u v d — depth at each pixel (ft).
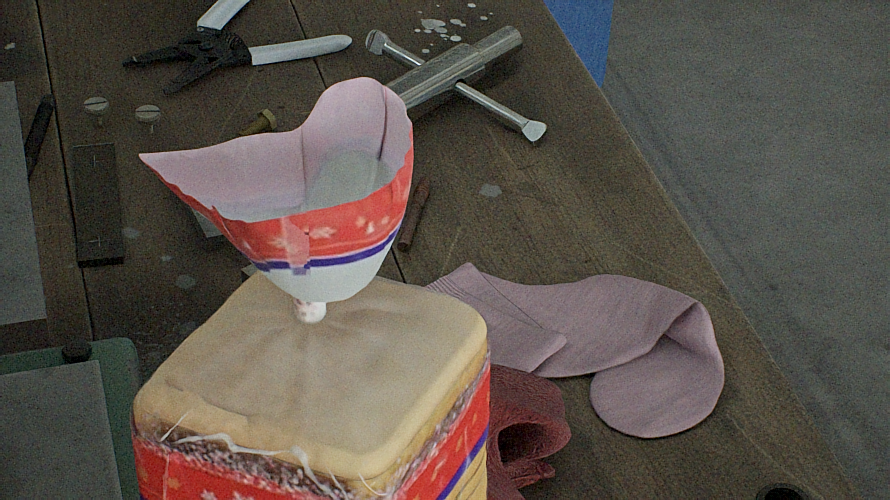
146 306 3.267
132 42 4.044
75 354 2.972
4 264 2.323
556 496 2.876
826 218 8.652
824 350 7.843
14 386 2.914
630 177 3.617
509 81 3.917
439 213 3.511
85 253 3.369
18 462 2.769
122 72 3.937
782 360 7.786
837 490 2.891
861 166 9.021
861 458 7.287
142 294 3.295
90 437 2.816
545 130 3.702
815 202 8.761
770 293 8.170
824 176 8.946
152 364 3.134
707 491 2.887
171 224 3.475
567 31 8.819
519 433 2.815
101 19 4.129
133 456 2.801
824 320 8.013
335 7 4.182
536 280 3.338
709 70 9.776
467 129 3.758
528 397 2.913
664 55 9.904
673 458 2.949
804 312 8.059
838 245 8.474
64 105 3.825
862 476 7.202
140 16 4.141
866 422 7.464
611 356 3.132
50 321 3.230
